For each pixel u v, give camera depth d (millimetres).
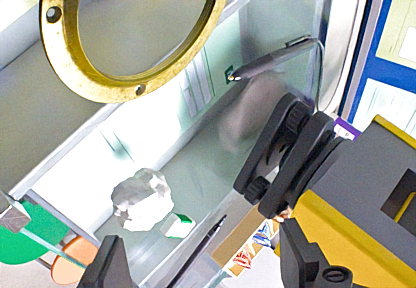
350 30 465
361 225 334
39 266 1735
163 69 227
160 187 268
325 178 368
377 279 319
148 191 257
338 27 426
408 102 556
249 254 647
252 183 444
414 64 492
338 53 480
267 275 2029
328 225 334
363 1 442
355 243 320
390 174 378
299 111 402
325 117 393
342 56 500
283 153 483
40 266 1742
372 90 576
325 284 115
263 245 693
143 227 267
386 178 374
